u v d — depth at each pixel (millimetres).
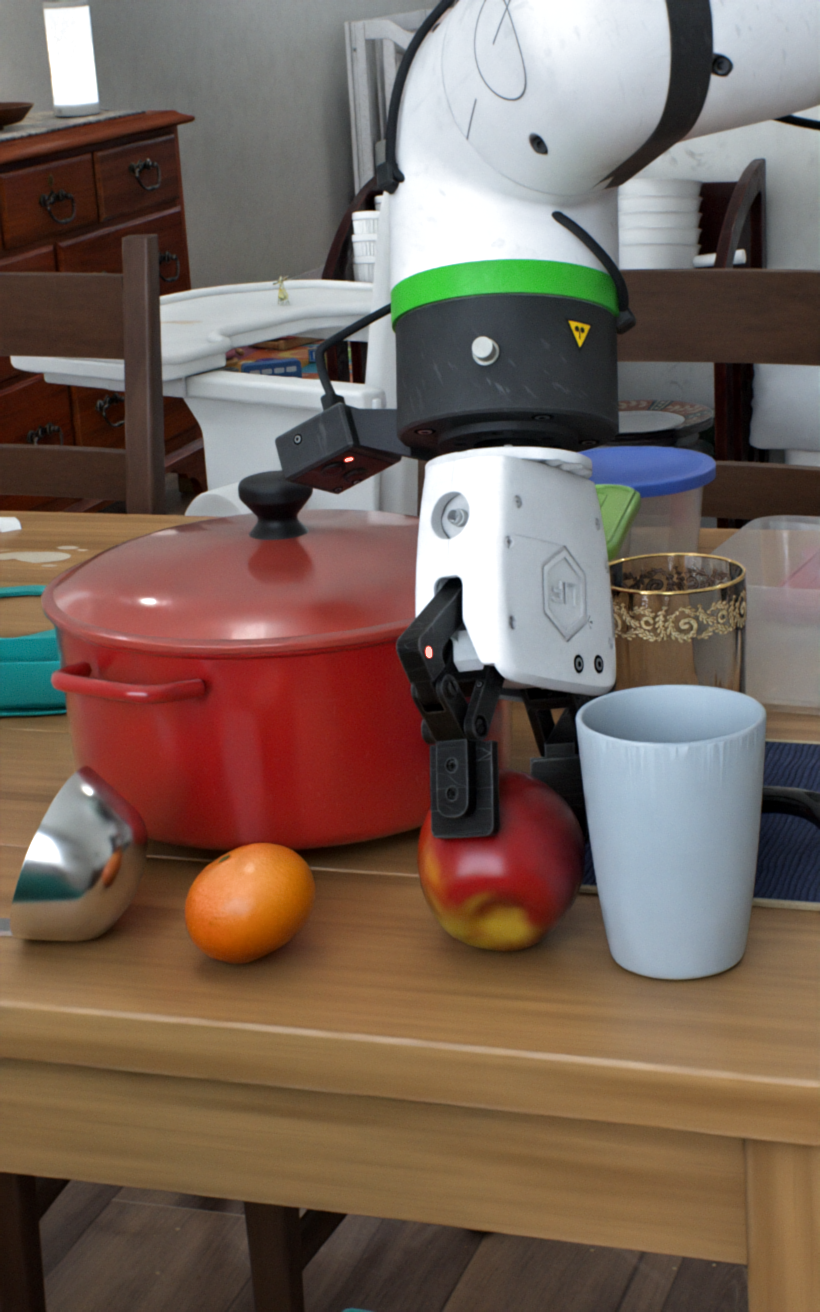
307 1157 1073
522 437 1067
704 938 1012
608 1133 1020
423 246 1057
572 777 1088
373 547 1207
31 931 1078
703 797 987
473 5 985
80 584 1206
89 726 1189
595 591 1081
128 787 1177
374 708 1143
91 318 2188
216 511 2423
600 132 959
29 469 2234
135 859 1083
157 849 1204
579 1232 1039
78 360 2548
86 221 4788
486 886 1024
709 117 971
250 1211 1829
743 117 984
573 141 971
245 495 1210
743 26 945
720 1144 1004
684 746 977
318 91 8092
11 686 1420
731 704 1039
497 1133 1037
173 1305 2198
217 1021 1011
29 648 1468
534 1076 967
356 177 8158
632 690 1049
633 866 1003
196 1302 2200
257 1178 1085
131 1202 2380
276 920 1038
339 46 8259
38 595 1690
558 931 1078
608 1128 1019
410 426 1062
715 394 3623
